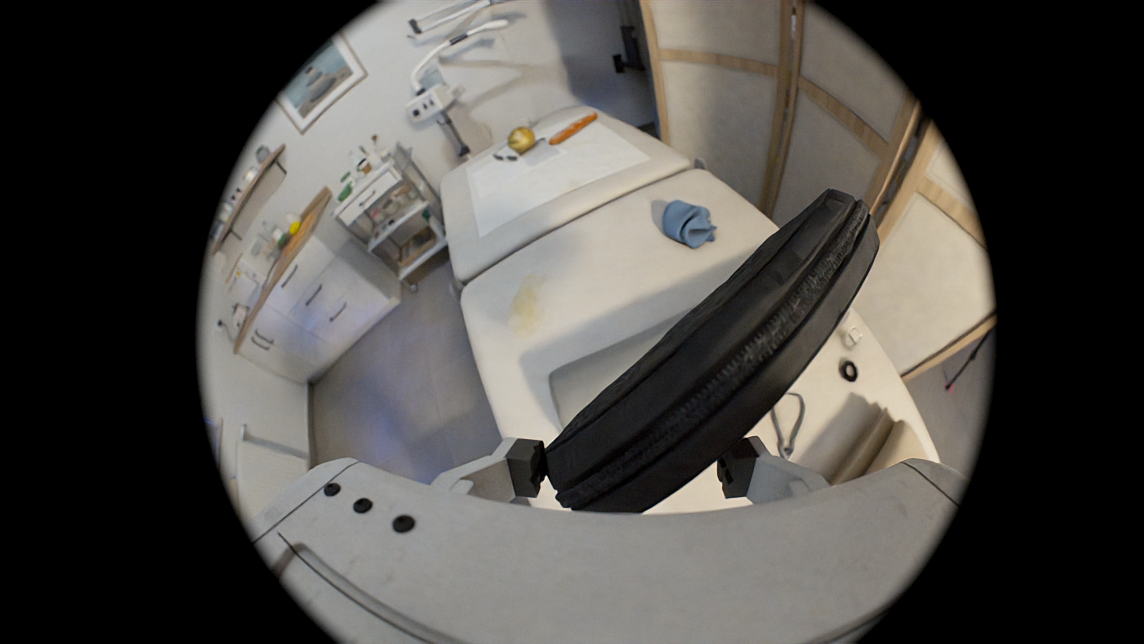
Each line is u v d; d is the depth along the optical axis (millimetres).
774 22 315
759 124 653
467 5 700
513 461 93
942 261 271
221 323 778
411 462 1217
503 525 51
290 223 988
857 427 330
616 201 639
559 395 387
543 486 414
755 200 933
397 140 1209
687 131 850
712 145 843
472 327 573
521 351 521
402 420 1331
